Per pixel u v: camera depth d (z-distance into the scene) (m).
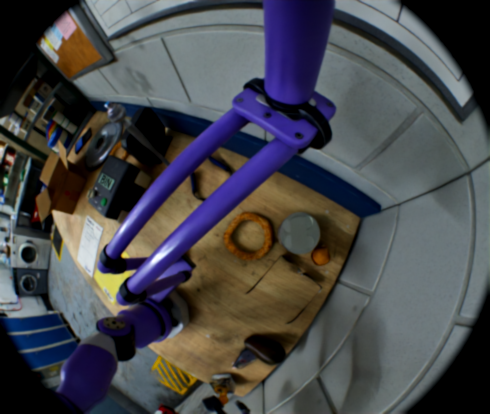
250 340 0.323
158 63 0.227
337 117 0.193
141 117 0.351
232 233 0.409
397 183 0.211
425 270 0.116
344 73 0.121
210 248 0.406
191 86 0.280
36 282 1.077
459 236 0.063
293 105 0.087
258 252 0.378
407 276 0.151
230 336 0.351
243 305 0.368
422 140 0.108
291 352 0.340
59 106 0.779
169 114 0.408
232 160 0.450
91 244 0.446
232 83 0.234
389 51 0.053
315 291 0.356
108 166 0.372
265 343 0.306
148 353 1.100
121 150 0.517
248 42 0.141
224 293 0.379
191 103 0.351
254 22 0.106
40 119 0.781
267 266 0.384
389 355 0.089
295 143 0.091
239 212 0.418
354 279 0.305
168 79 0.276
